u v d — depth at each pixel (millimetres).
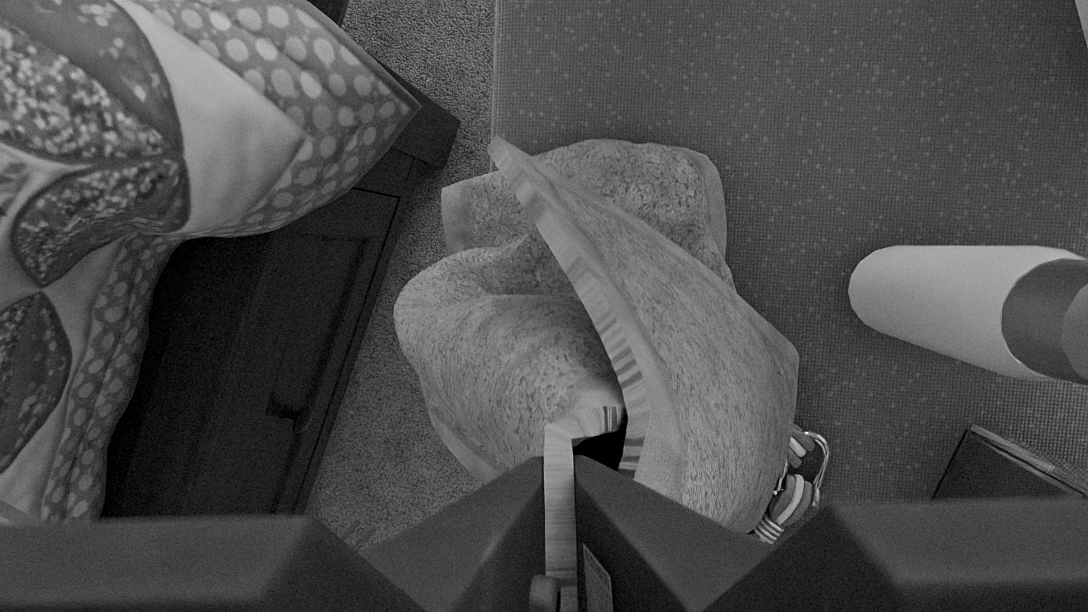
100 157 443
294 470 967
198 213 513
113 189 458
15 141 412
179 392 674
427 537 66
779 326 284
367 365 1112
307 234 737
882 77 271
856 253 278
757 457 172
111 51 440
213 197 506
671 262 192
